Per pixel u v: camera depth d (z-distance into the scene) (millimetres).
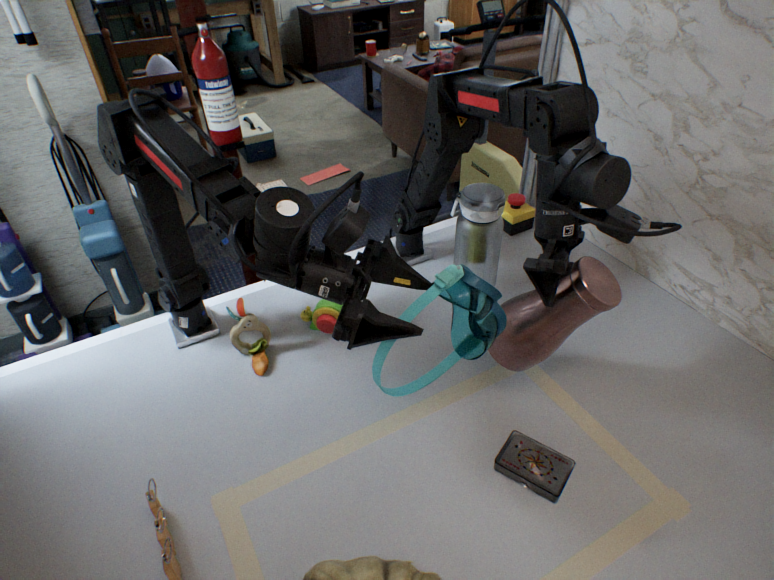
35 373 936
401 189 3236
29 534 710
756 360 923
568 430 819
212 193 621
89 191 2019
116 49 2864
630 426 823
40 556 687
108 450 809
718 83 852
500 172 2426
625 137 1040
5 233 1843
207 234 2890
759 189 850
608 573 655
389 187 3259
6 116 1763
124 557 683
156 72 3130
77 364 950
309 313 993
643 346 955
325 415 851
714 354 936
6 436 833
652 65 941
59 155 1827
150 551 688
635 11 936
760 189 849
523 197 1224
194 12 1649
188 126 4097
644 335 977
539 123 635
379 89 4185
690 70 885
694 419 830
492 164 2461
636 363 924
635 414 840
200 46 1635
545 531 698
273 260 578
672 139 954
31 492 757
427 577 571
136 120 671
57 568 674
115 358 960
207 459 793
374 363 631
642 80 968
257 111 4313
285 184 3280
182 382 912
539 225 706
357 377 912
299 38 5172
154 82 3031
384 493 744
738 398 860
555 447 796
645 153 1013
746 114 830
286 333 1001
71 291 2205
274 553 683
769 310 900
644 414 840
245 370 931
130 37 4019
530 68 2784
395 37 5213
